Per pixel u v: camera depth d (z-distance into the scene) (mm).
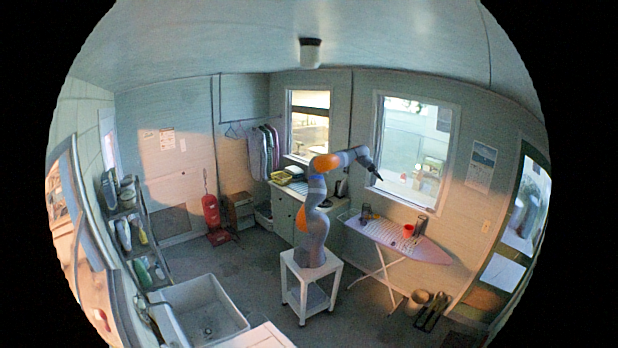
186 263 2530
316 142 4630
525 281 580
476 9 142
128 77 1099
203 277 1378
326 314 1961
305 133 4357
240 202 3106
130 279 1004
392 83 1739
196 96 2504
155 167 2411
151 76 1459
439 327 1485
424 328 1551
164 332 827
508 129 953
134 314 689
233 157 3160
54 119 164
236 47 1014
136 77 1239
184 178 2741
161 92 2163
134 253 1052
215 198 2910
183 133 2552
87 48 185
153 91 2082
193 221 3001
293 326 1818
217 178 3086
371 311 1944
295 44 1019
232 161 3169
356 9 450
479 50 397
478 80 887
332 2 421
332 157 1580
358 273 2521
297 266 1645
